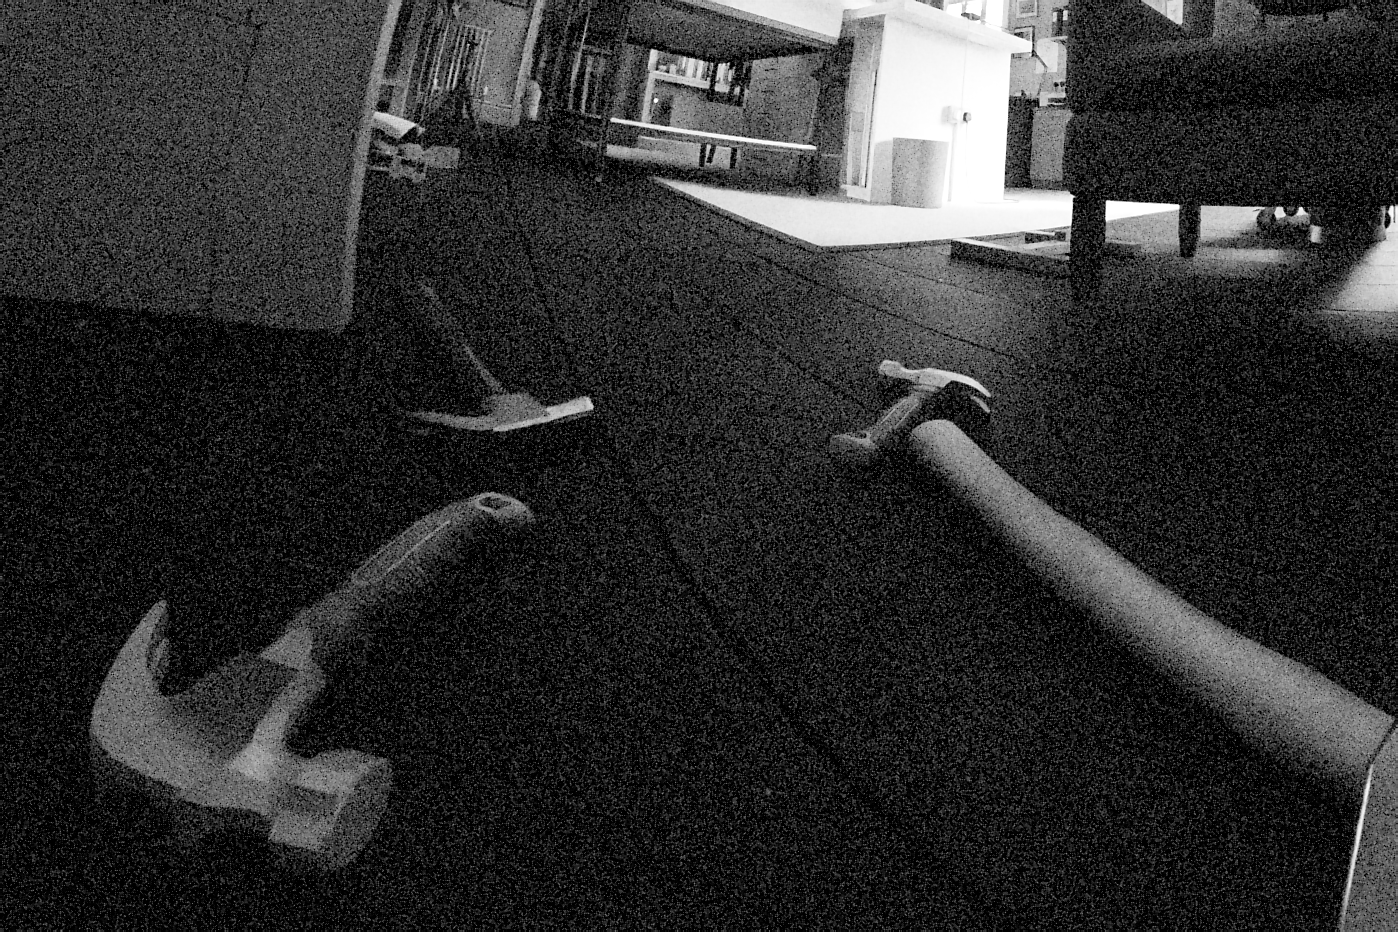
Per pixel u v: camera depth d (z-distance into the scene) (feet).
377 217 1.606
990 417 1.290
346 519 0.312
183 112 0.498
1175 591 0.594
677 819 0.169
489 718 0.187
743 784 0.223
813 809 0.214
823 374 1.461
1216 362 1.710
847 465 0.962
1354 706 0.269
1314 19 3.433
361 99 0.864
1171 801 0.236
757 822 0.188
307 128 0.740
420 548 0.306
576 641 0.329
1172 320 2.294
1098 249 2.838
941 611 0.551
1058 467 1.031
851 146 8.027
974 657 0.461
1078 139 2.954
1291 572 0.598
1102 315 2.403
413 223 1.737
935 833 0.206
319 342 0.639
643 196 4.594
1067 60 3.248
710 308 1.887
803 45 8.175
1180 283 3.097
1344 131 2.113
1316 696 0.293
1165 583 0.616
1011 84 18.171
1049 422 1.273
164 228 0.417
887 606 0.549
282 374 0.481
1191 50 2.591
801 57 9.586
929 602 0.569
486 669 0.236
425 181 2.626
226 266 0.512
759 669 0.383
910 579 0.620
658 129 5.590
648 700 0.287
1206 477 0.954
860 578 0.605
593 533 0.536
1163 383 1.543
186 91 0.509
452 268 1.432
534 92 13.892
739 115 7.638
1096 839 0.202
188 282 0.433
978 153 9.393
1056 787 0.263
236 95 0.607
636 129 5.388
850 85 8.368
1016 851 0.192
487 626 0.289
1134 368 1.692
